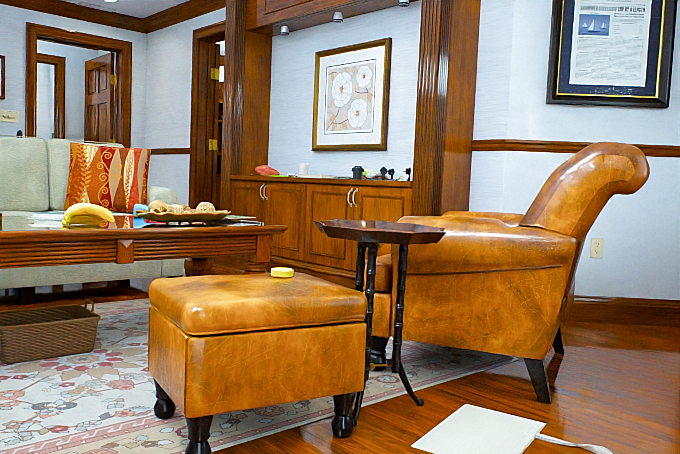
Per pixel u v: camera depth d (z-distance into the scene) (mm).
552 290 2083
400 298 1998
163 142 6566
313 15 4387
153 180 6758
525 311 2123
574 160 2050
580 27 3398
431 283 2252
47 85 9257
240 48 4904
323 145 4594
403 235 1782
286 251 4415
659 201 3460
